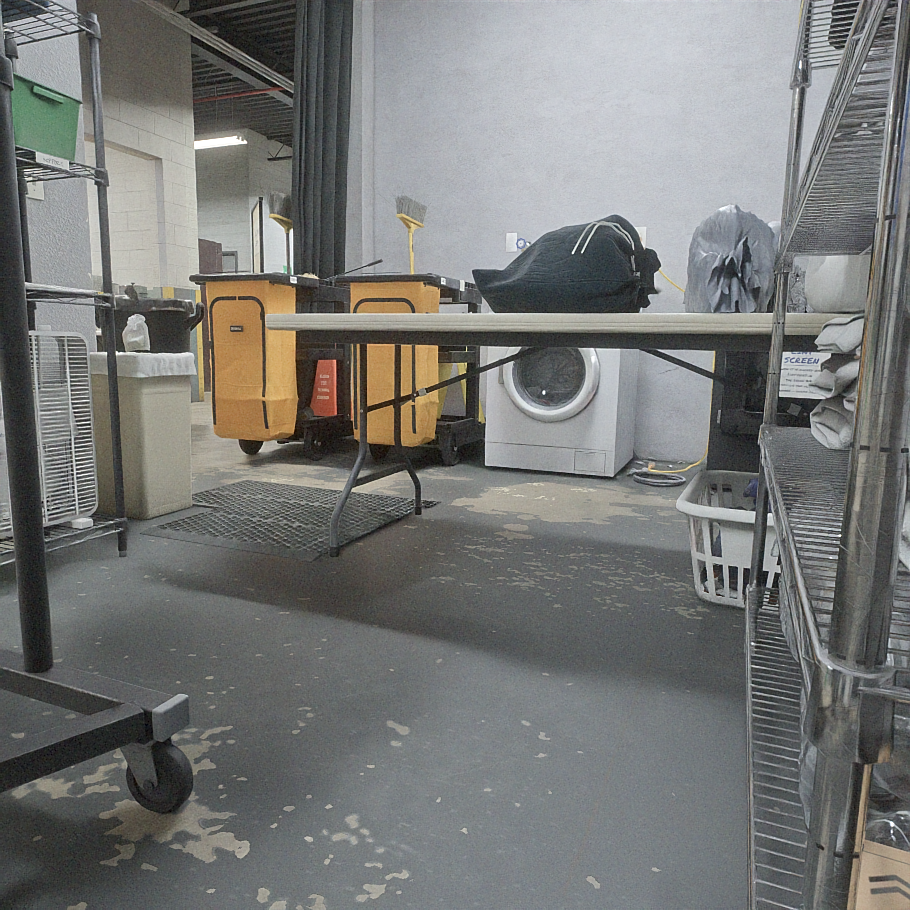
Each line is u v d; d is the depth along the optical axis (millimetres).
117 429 2018
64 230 2546
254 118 10652
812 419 1353
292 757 1089
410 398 2277
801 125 1322
